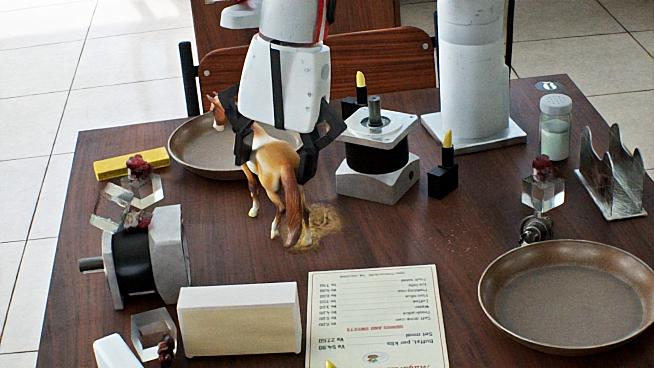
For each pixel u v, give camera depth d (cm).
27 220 295.2
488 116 149.3
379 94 169.6
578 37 385.2
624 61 362.9
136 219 120.5
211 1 291.0
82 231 138.4
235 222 137.7
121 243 119.8
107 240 119.2
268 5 118.1
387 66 176.2
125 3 458.7
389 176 138.0
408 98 167.4
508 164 145.9
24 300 259.3
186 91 173.1
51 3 469.4
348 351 111.8
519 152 148.7
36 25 444.2
